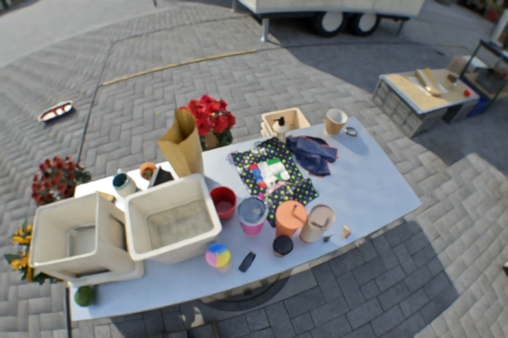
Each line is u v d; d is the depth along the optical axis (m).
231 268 0.690
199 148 0.702
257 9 2.365
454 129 1.907
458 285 1.021
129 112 1.968
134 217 0.606
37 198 0.833
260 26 3.256
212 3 4.227
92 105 2.055
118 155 1.651
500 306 0.873
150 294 0.639
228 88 2.168
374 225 0.792
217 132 1.221
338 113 1.041
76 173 0.994
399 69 2.587
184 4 4.284
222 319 1.005
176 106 2.011
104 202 0.599
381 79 1.893
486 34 5.382
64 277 0.534
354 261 1.183
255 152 0.991
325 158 0.975
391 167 0.961
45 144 1.735
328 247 0.748
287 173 0.934
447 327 0.878
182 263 0.711
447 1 7.428
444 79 1.904
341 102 2.062
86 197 0.582
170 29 3.274
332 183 0.910
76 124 1.891
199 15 3.686
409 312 0.974
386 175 0.934
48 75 2.613
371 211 0.829
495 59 3.661
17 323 0.822
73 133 1.821
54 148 1.700
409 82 1.781
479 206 1.353
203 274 0.691
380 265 1.158
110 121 1.898
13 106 2.188
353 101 2.081
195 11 3.873
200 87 2.183
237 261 0.721
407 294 1.037
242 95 2.093
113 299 0.616
